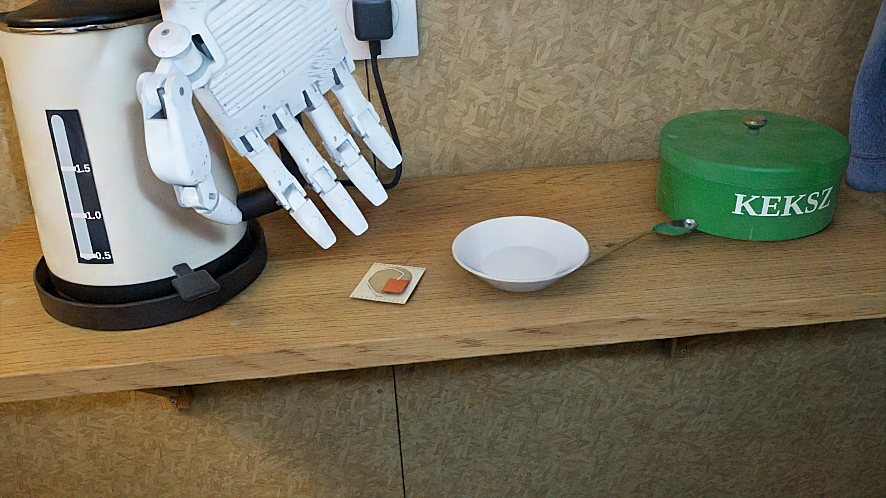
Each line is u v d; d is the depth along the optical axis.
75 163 0.495
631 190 0.724
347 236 0.659
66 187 0.503
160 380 0.511
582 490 1.035
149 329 0.538
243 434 0.920
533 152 0.782
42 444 0.893
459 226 0.668
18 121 0.507
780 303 0.539
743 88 0.774
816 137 0.643
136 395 0.874
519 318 0.532
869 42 0.705
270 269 0.611
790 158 0.603
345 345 0.514
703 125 0.681
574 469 1.014
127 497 0.948
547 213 0.686
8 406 0.862
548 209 0.693
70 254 0.526
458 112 0.752
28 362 0.507
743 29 0.743
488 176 0.770
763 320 0.545
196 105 0.532
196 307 0.548
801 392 0.992
